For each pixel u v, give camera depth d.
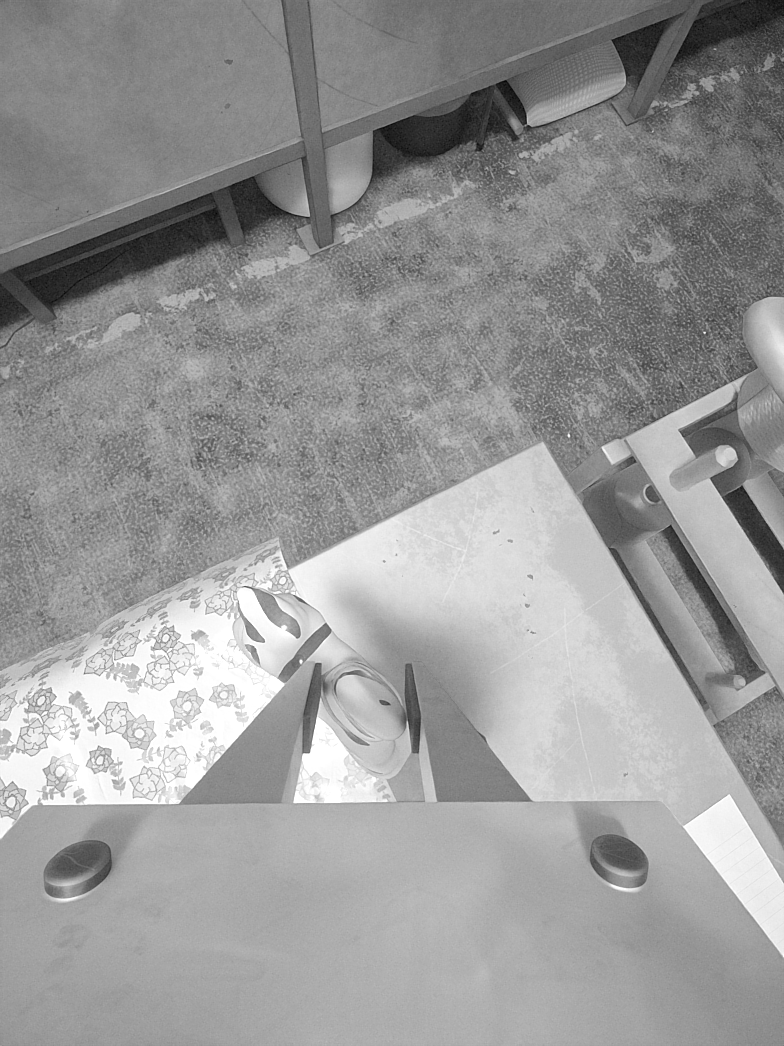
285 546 1.256
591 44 1.250
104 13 0.786
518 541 0.465
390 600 0.448
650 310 1.441
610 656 0.448
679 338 1.428
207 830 0.064
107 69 0.850
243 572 0.459
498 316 1.412
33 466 1.264
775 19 1.686
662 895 0.057
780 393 0.309
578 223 1.487
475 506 0.469
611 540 1.079
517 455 0.481
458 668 0.440
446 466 1.318
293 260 1.415
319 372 1.352
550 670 0.443
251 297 1.386
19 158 0.903
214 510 1.265
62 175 0.960
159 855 0.060
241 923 0.052
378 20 0.982
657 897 0.057
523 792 0.111
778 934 0.411
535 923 0.053
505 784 0.113
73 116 0.886
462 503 0.469
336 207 1.421
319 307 1.390
